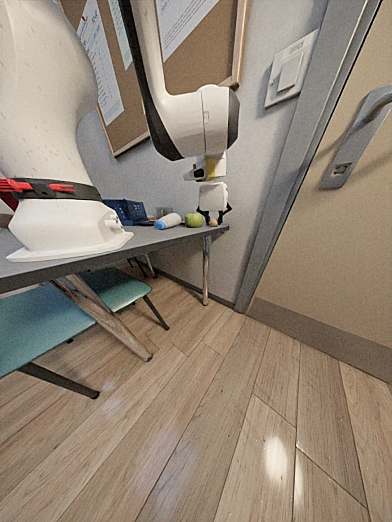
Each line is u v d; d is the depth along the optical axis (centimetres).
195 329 68.8
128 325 71.4
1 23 12.3
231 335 65.4
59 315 33.0
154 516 27.0
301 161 30.1
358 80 21.9
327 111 25.3
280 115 29.0
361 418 39.4
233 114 20.6
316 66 23.0
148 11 13.6
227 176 42.6
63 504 28.2
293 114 27.9
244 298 68.6
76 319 32.2
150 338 64.2
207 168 31.5
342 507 27.7
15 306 36.5
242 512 27.3
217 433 36.9
